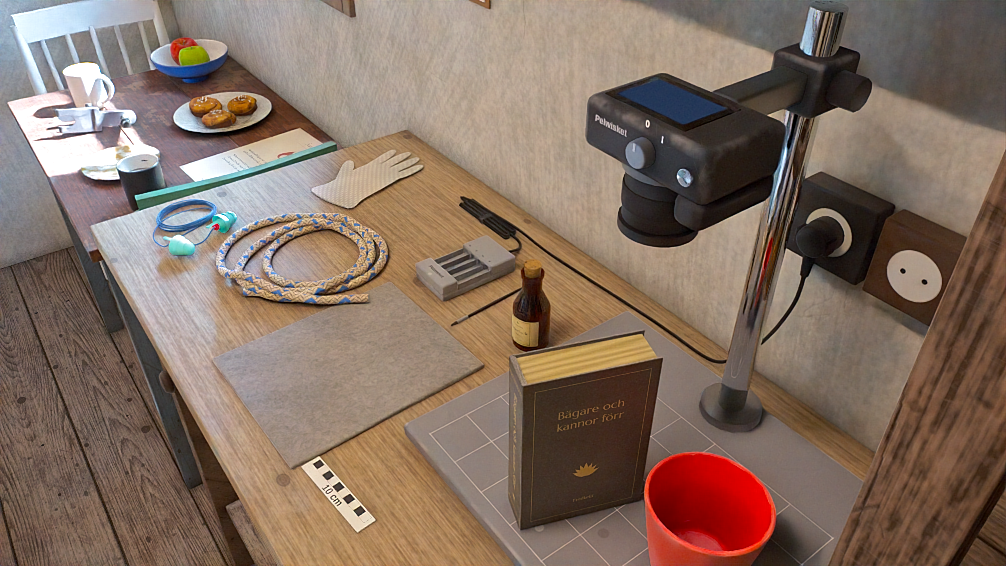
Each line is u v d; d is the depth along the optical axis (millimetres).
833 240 741
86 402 2164
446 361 963
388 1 1383
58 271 2662
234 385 930
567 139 1104
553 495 728
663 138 529
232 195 1299
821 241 740
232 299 1073
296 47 1819
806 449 826
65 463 1990
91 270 2264
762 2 769
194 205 1274
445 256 1125
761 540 626
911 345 771
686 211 535
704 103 560
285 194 1301
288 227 1191
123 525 1841
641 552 727
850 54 619
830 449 856
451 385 937
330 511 792
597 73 1003
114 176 1657
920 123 684
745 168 530
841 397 866
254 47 2063
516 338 979
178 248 1138
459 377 941
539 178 1196
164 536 1816
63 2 2405
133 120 1872
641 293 1082
